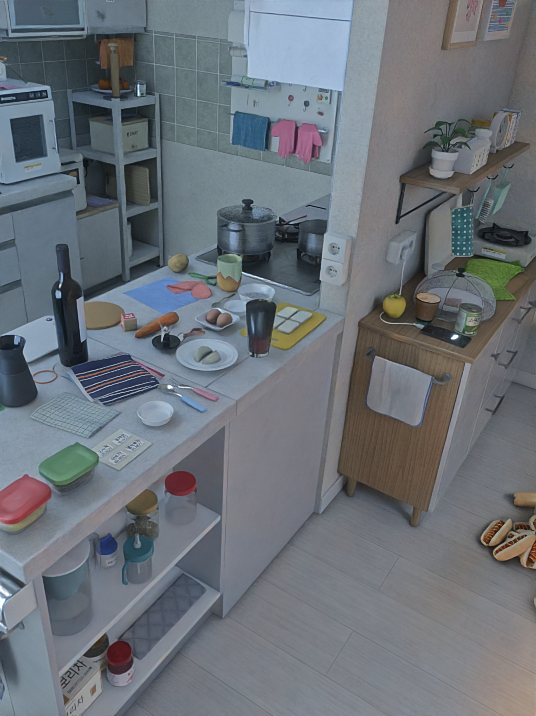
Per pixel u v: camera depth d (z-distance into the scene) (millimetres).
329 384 2175
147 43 3840
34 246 3159
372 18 1630
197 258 2366
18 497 1191
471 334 2103
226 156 3854
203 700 1811
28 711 1518
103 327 1871
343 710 1810
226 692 1836
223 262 2085
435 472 2241
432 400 2129
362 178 1820
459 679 1913
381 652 1976
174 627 1840
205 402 1583
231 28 3347
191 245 4298
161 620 1837
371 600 2141
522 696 1878
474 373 2114
